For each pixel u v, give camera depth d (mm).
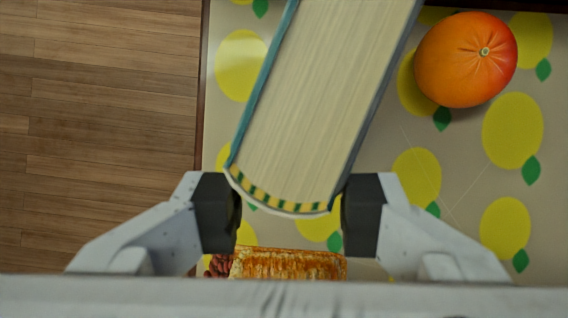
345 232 89
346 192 87
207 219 86
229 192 87
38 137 1134
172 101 1118
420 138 272
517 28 265
